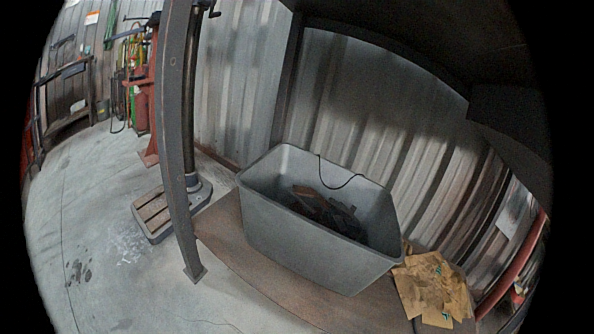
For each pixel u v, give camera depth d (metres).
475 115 0.278
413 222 0.701
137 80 0.651
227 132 1.101
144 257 0.491
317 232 0.331
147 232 0.546
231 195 0.632
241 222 0.541
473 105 0.288
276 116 0.757
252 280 0.392
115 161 0.846
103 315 0.207
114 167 0.797
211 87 1.041
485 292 0.425
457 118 0.454
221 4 0.779
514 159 0.141
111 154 0.885
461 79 0.332
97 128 1.118
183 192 0.375
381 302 0.386
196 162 1.133
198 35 0.511
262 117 0.937
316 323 0.330
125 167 0.844
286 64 0.650
